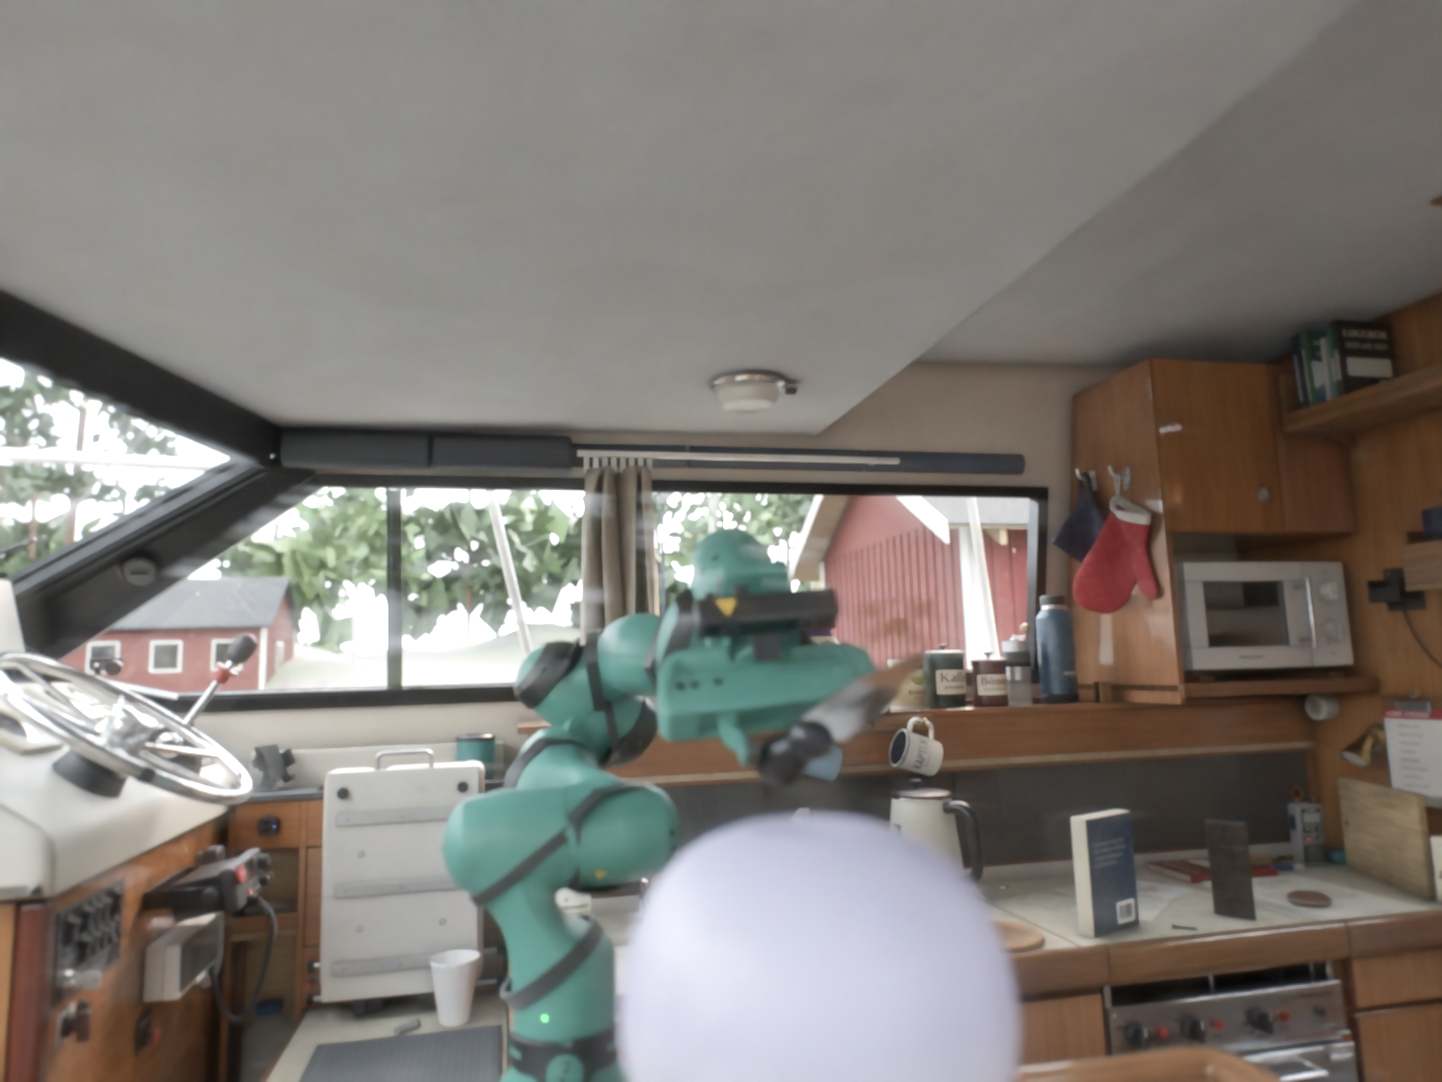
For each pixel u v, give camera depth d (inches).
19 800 45.92
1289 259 71.25
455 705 83.03
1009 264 52.51
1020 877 82.26
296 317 54.90
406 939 70.12
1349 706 87.05
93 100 34.09
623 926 70.32
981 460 92.58
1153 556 83.16
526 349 62.13
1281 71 48.47
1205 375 84.67
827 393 75.75
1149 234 65.58
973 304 57.89
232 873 58.24
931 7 31.59
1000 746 83.50
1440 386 71.41
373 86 34.11
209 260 47.13
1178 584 83.51
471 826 38.66
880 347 65.16
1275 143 54.72
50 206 41.23
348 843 70.13
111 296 50.79
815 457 86.31
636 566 79.08
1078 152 41.23
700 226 46.16
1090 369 95.51
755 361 66.86
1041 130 39.35
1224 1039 61.11
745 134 38.46
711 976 14.99
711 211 44.72
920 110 37.45
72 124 35.46
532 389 70.91
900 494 91.02
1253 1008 61.86
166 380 62.74
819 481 89.63
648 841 39.77
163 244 45.22
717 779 77.56
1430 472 79.47
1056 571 95.68
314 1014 70.42
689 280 52.45
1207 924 66.51
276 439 77.49
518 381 68.82
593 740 50.76
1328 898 69.45
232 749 78.70
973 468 92.54
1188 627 82.28
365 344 59.79
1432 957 65.21
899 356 67.29
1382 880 76.91
